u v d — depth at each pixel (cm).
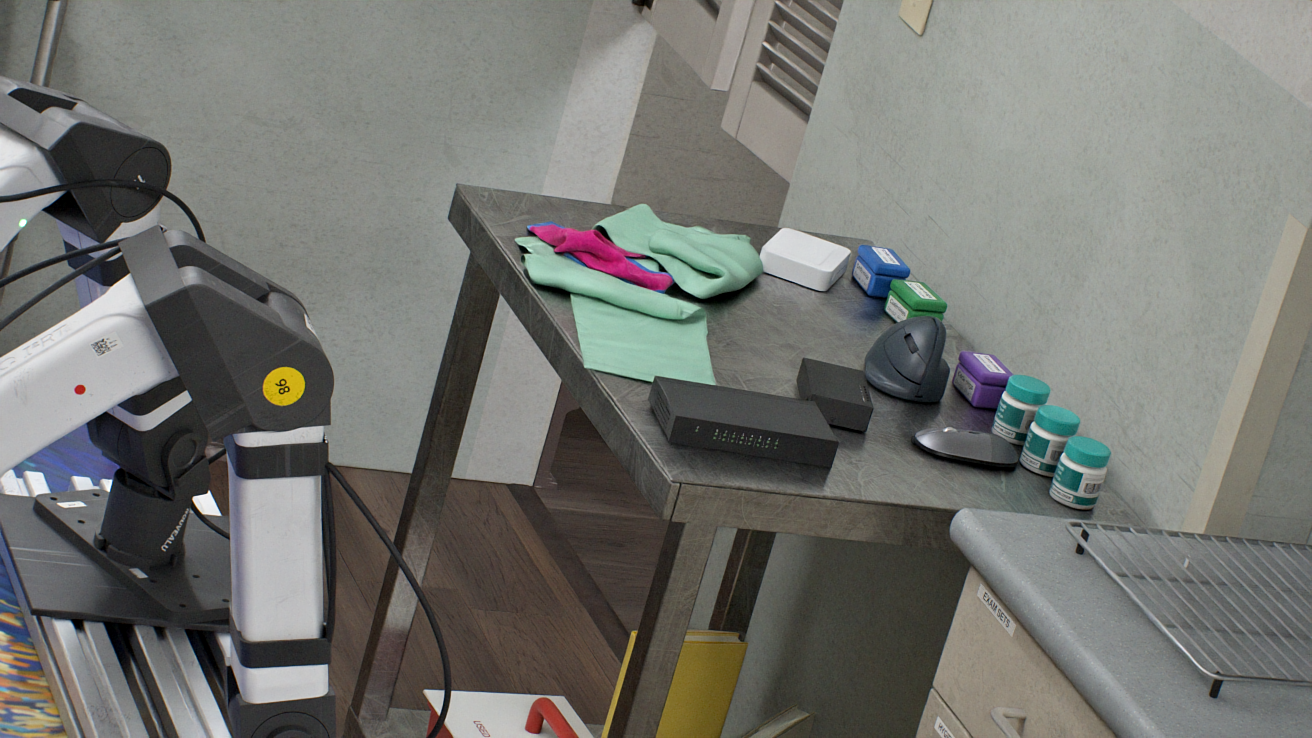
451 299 566.1
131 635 288.4
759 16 505.6
